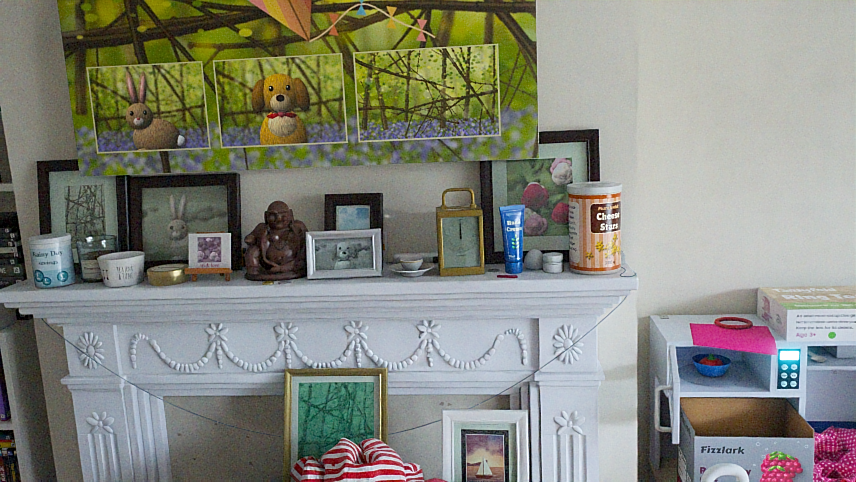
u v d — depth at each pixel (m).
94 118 1.522
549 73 1.454
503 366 1.513
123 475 1.646
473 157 1.447
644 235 1.788
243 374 1.574
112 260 1.433
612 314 1.530
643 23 1.698
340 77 1.450
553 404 1.503
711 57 1.696
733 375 1.705
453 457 1.427
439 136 1.448
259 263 1.460
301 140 1.480
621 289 1.326
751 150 1.724
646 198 1.771
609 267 1.348
